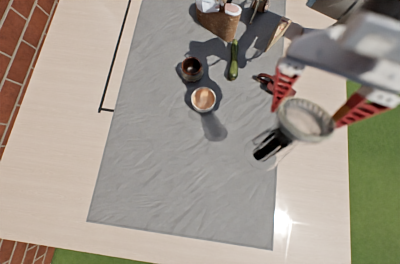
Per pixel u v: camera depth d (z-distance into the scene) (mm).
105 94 567
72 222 491
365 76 176
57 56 595
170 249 477
